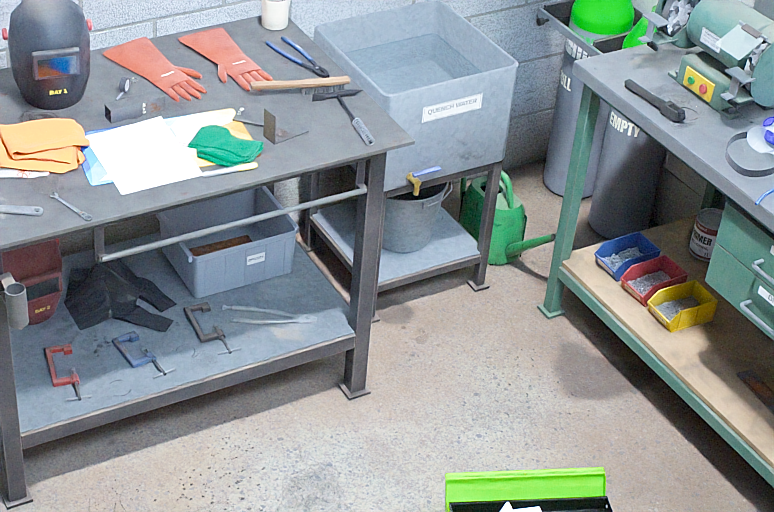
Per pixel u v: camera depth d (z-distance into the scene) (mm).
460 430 4039
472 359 4288
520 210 4578
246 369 3887
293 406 4110
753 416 3788
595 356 4306
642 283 4215
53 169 3463
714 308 4084
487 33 4717
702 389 3871
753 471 3923
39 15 3578
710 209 4354
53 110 3709
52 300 3978
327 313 4074
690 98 3802
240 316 4058
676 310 4120
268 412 4088
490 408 4114
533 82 4938
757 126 3691
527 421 4072
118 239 4523
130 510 3776
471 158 4204
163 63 3889
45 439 3704
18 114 3690
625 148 4574
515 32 4770
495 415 4091
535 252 4730
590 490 3601
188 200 3398
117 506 3787
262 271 4167
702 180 4594
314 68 3887
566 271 4323
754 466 3706
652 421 4079
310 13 4355
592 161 4887
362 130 3608
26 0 3631
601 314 4189
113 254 3426
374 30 4360
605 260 4304
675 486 3873
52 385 3811
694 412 4112
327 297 4133
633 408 4122
